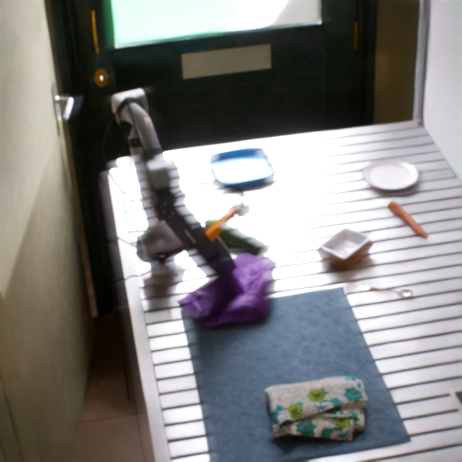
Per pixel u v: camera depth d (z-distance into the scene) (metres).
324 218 2.815
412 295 2.540
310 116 3.560
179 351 2.412
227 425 2.214
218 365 2.365
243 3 3.281
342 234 2.689
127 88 3.361
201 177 3.002
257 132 3.559
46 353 2.963
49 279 3.025
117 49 3.277
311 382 2.265
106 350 3.716
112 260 3.755
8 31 2.585
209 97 3.444
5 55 2.555
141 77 3.348
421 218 2.797
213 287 2.556
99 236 3.665
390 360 2.358
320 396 2.227
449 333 2.431
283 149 3.108
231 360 2.377
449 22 2.828
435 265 2.631
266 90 3.469
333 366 2.347
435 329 2.436
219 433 2.196
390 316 2.481
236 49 3.348
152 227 2.552
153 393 2.308
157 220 2.548
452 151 2.962
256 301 2.476
